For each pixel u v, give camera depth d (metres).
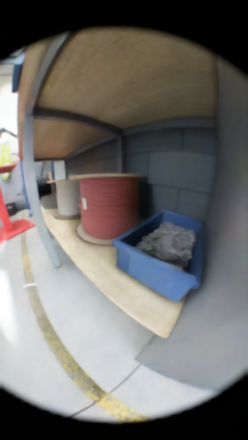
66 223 0.671
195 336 0.062
